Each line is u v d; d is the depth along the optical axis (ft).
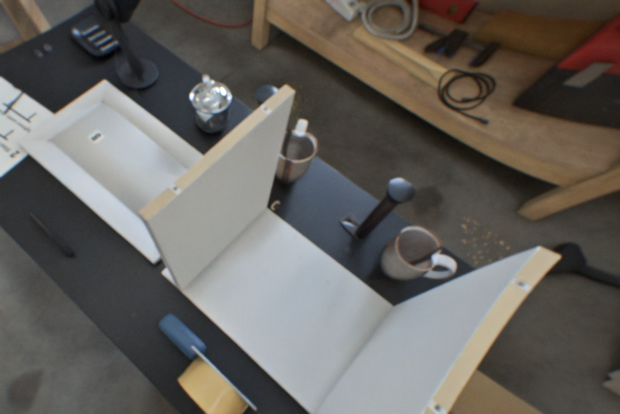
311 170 2.507
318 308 2.078
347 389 1.677
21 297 4.557
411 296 2.176
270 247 2.218
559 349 4.516
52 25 6.367
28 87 2.711
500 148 4.781
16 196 2.362
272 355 1.970
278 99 1.382
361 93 6.024
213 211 1.591
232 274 2.142
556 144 4.633
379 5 5.534
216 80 6.048
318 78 6.128
